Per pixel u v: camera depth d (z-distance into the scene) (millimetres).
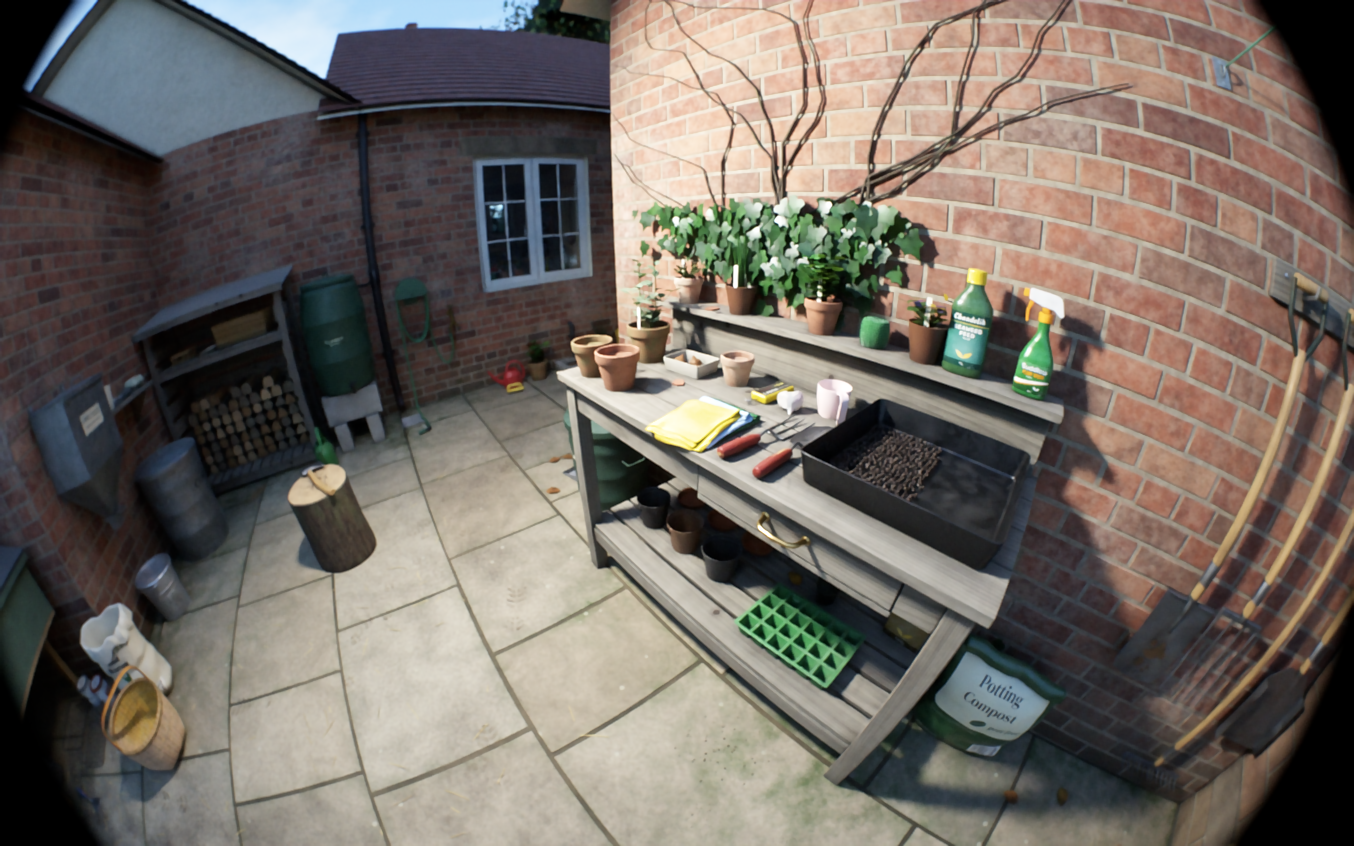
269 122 1672
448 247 3019
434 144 2617
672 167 1432
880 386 987
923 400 900
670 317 1705
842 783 807
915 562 550
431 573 1587
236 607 1143
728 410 992
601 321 4223
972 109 627
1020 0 394
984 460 763
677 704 1112
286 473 2212
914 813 662
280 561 1479
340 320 2231
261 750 638
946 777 732
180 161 1255
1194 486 398
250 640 1021
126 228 950
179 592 978
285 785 573
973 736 725
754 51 990
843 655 994
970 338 744
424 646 1240
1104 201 470
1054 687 596
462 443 2672
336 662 1080
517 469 2389
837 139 926
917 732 902
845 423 849
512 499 2118
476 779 821
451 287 3154
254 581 1314
